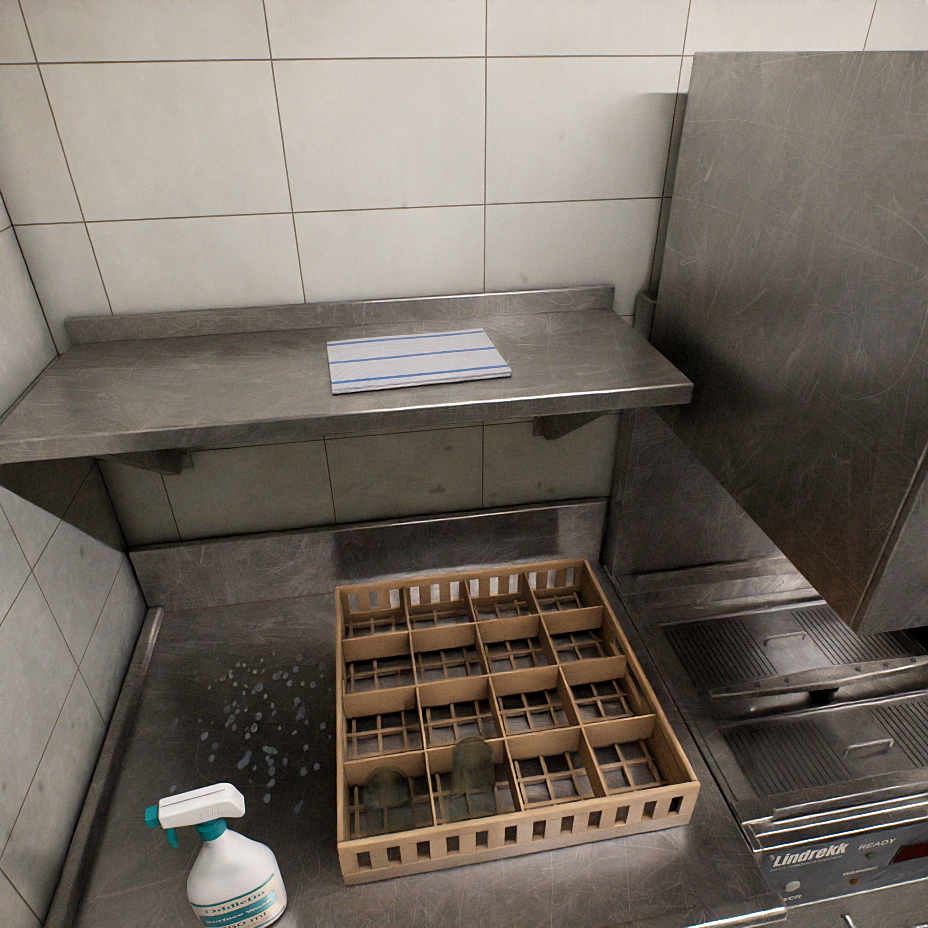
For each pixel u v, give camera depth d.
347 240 1.037
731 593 1.491
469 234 1.064
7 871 0.786
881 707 1.242
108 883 0.893
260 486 1.246
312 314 1.076
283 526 1.303
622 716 1.099
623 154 1.038
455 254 1.077
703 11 0.951
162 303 1.040
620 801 0.889
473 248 1.077
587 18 0.931
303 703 1.141
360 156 0.977
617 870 0.903
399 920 0.853
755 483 0.856
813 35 0.992
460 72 0.941
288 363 0.965
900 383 0.608
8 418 0.825
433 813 0.886
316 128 0.948
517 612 1.313
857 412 0.665
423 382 0.896
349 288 1.077
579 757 1.050
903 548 0.634
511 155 1.011
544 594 1.343
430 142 0.983
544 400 0.871
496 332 1.066
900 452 0.615
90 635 1.072
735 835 0.941
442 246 1.067
